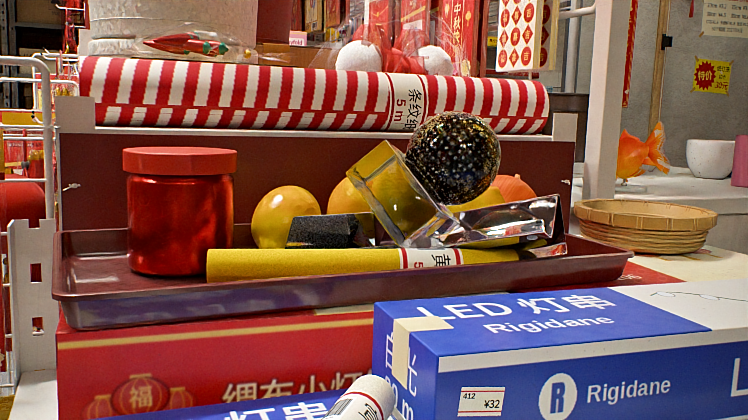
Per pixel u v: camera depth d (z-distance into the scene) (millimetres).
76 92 1424
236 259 505
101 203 675
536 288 550
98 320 410
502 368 367
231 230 561
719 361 418
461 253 537
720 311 451
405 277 490
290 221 588
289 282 449
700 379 415
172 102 720
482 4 1101
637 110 4163
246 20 977
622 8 857
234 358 448
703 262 672
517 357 369
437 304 445
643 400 403
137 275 540
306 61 1248
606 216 701
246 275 506
